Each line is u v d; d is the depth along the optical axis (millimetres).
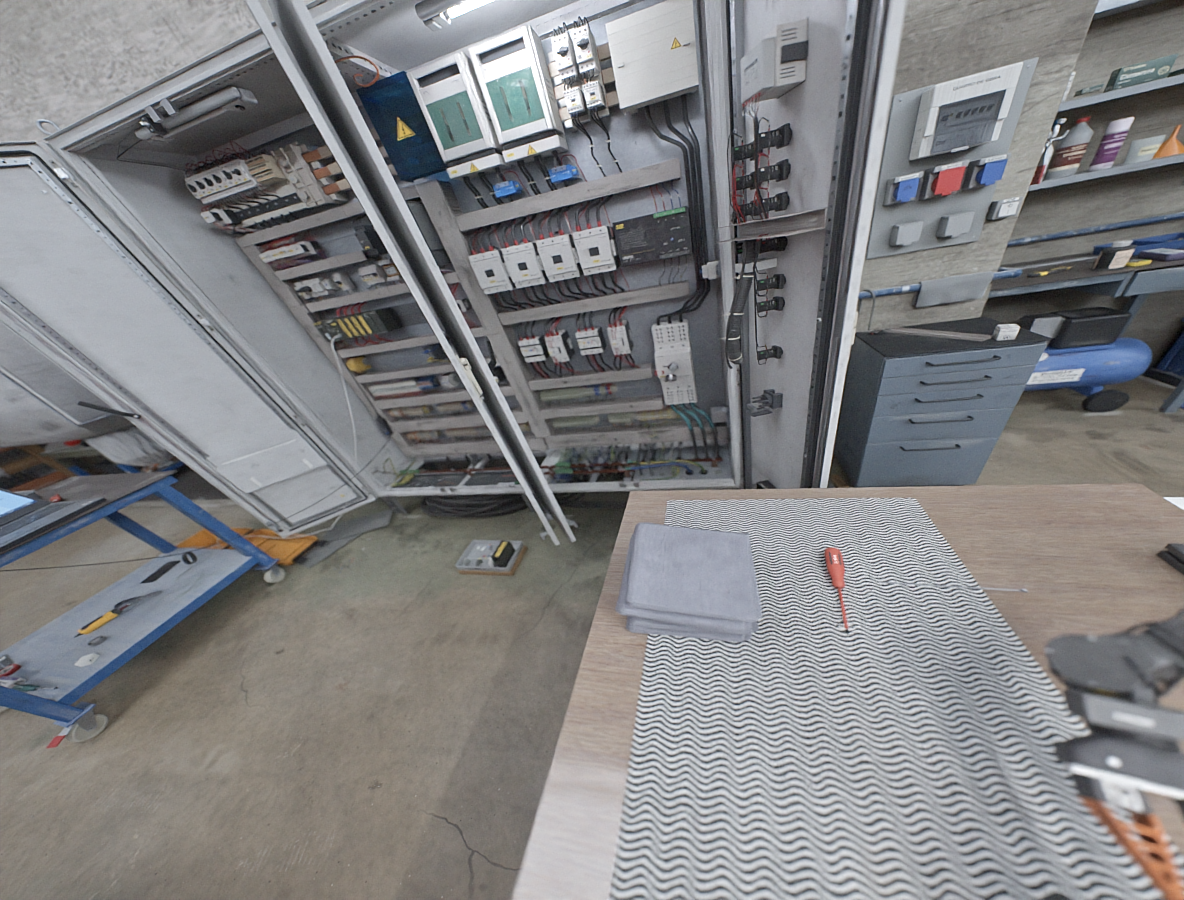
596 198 1383
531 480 1735
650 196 1398
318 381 2076
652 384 1932
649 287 1572
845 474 1997
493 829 997
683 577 657
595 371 1877
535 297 1605
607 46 1118
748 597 619
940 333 1453
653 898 420
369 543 2247
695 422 2005
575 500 2216
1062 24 1076
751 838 446
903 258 1511
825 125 681
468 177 1367
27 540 1330
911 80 1195
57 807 1250
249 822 1113
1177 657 365
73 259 1376
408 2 986
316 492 2141
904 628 624
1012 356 1295
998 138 1234
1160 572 628
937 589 672
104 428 2500
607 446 2207
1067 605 610
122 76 1561
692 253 1500
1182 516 710
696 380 1874
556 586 1688
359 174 1131
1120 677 348
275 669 1575
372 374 2124
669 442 2105
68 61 1559
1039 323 1943
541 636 1479
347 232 1684
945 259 1489
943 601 652
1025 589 641
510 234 1571
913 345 1403
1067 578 648
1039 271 1771
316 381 2066
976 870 396
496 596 1702
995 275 1457
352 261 1675
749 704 569
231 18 1380
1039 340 1248
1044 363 2006
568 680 1307
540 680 1326
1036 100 1178
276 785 1187
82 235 1365
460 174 1330
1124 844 328
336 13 926
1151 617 572
